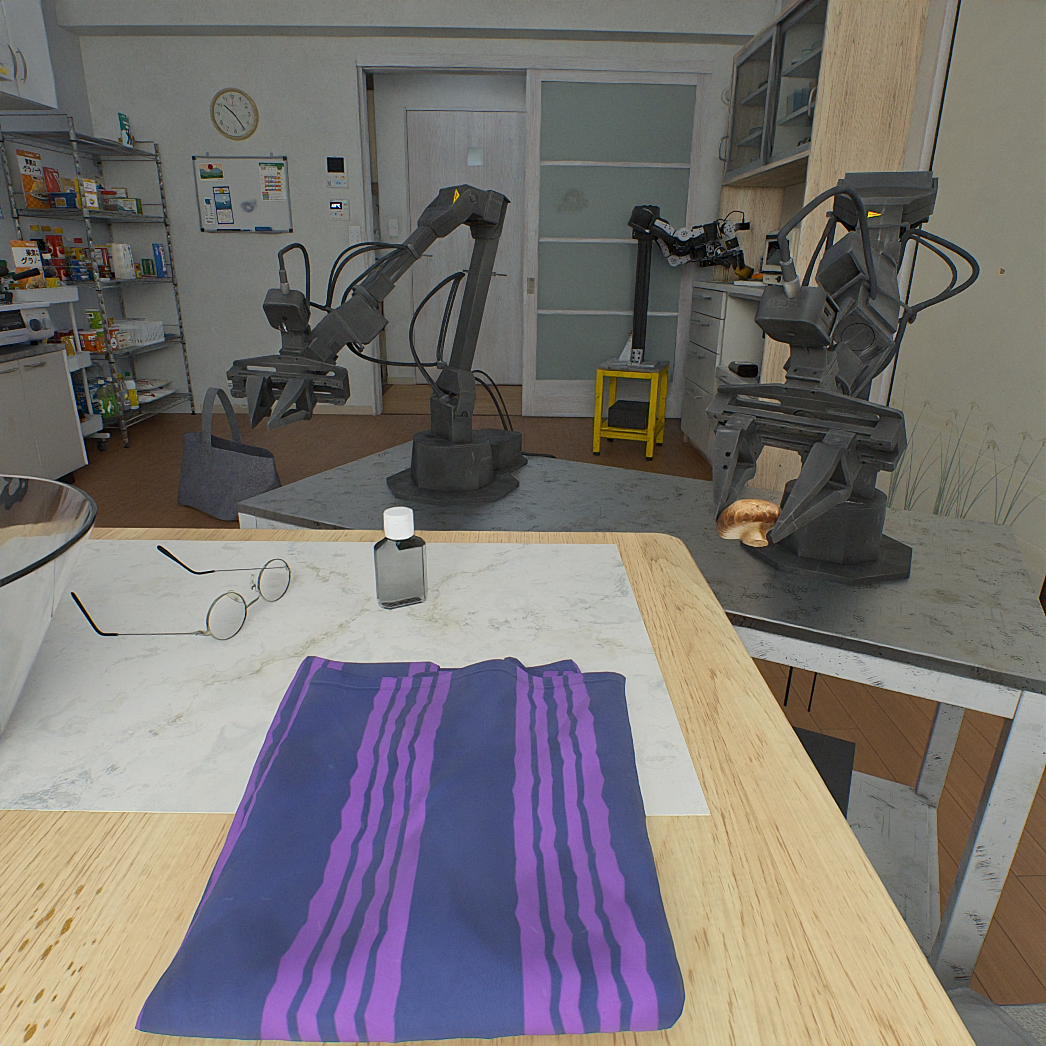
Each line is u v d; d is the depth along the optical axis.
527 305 4.443
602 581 0.669
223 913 0.306
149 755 0.426
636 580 0.674
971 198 2.209
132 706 0.472
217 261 4.362
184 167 4.173
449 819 0.347
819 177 2.565
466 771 0.380
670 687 0.506
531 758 0.414
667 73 4.004
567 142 4.135
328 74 4.017
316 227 4.303
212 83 4.022
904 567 0.862
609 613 0.609
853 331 0.586
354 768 0.405
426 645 0.554
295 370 0.909
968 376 2.227
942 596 0.808
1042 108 1.897
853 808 1.156
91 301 4.121
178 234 4.303
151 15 3.731
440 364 1.137
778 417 0.556
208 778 0.408
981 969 1.045
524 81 5.081
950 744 1.137
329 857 0.346
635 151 4.156
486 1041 0.273
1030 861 1.240
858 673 0.726
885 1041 0.274
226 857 0.337
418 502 1.092
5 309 2.690
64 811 0.382
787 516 0.512
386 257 0.993
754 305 3.289
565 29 3.787
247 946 0.292
